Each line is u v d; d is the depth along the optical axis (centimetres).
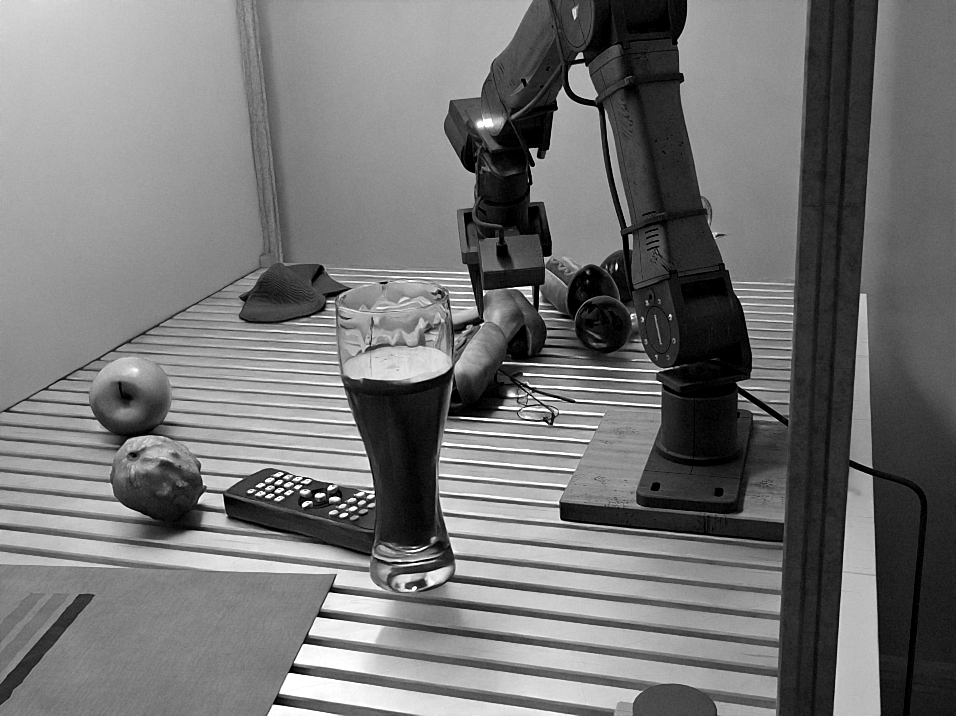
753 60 153.0
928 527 166.7
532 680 70.8
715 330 90.8
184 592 82.6
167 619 79.2
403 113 170.4
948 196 151.2
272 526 91.1
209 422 113.5
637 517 88.3
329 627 77.5
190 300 152.6
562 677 71.8
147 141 141.3
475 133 123.1
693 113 157.7
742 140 156.9
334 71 171.5
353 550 87.5
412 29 165.8
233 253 162.9
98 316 133.7
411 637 75.9
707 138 158.2
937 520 166.0
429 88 167.9
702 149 158.9
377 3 166.1
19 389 121.3
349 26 168.5
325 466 102.8
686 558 84.4
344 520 87.6
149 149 141.8
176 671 73.3
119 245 136.9
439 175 171.8
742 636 74.4
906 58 147.3
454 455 103.2
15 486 101.7
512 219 125.0
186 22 148.2
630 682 70.4
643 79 91.1
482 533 89.1
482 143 122.3
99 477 102.6
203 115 153.3
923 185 151.7
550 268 147.5
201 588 83.0
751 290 147.9
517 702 69.5
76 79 127.6
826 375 37.8
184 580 84.1
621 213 95.6
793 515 39.3
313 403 117.1
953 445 161.7
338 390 120.3
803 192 35.7
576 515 89.8
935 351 158.3
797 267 36.6
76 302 129.7
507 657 73.2
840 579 39.6
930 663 172.7
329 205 179.0
